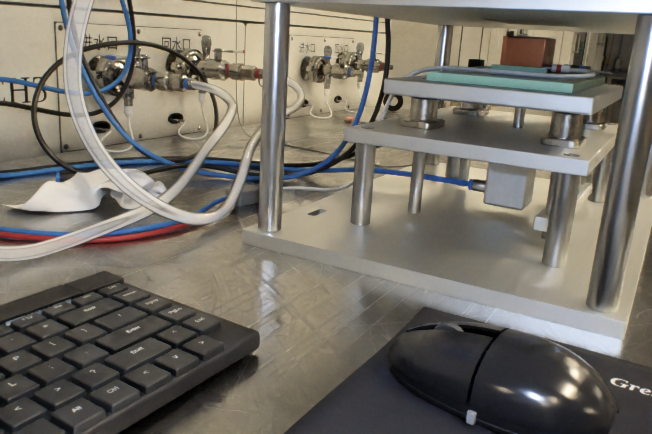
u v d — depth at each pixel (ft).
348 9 1.744
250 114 4.152
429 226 1.884
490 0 1.296
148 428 0.924
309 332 1.253
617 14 1.244
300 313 1.337
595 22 1.633
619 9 1.182
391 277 1.544
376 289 1.489
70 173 2.264
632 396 1.072
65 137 2.918
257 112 4.216
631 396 1.072
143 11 3.197
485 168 3.033
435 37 8.702
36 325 1.093
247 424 0.948
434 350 1.016
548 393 0.909
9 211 1.921
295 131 3.838
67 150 2.941
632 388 1.098
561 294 1.419
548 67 1.883
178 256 1.627
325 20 4.764
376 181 2.438
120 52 3.108
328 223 1.854
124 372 0.976
